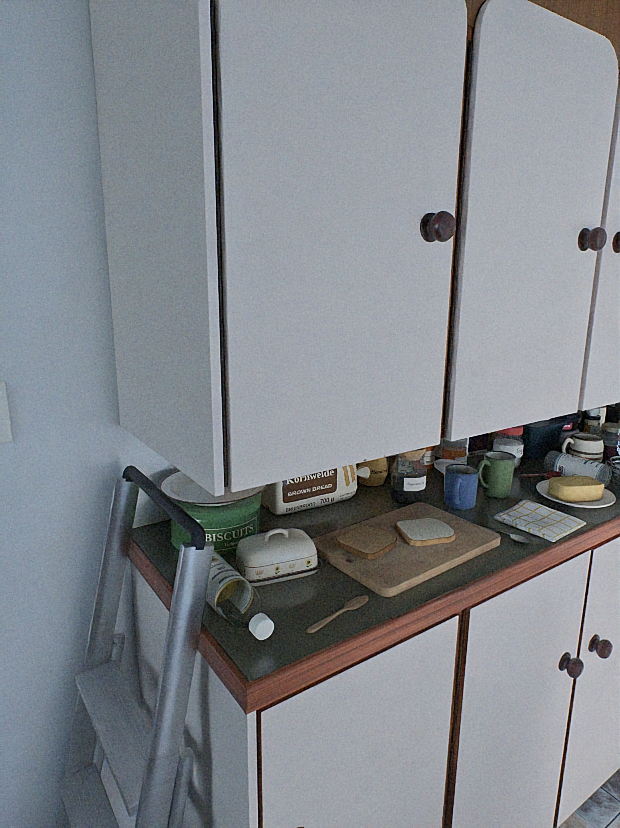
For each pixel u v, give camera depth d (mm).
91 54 1042
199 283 779
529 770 1414
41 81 1006
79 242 1094
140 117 883
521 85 1031
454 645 1112
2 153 994
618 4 1177
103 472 1211
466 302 1063
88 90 1051
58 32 1006
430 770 1152
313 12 768
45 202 1047
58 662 1238
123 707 1112
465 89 981
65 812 1264
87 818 1150
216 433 811
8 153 999
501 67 993
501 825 1386
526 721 1352
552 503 1436
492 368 1147
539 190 1121
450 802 1243
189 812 1148
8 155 999
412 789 1128
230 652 859
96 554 1239
